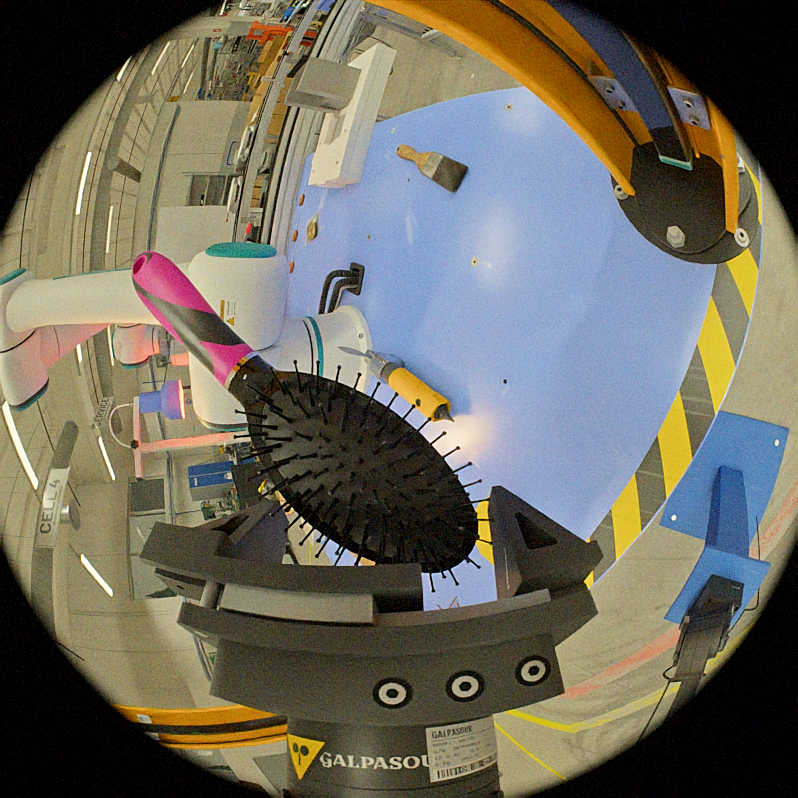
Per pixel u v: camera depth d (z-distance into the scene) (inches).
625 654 30.25
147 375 241.74
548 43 3.32
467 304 17.80
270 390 5.12
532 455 15.04
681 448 8.66
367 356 24.43
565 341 13.04
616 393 11.17
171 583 2.86
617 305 10.67
